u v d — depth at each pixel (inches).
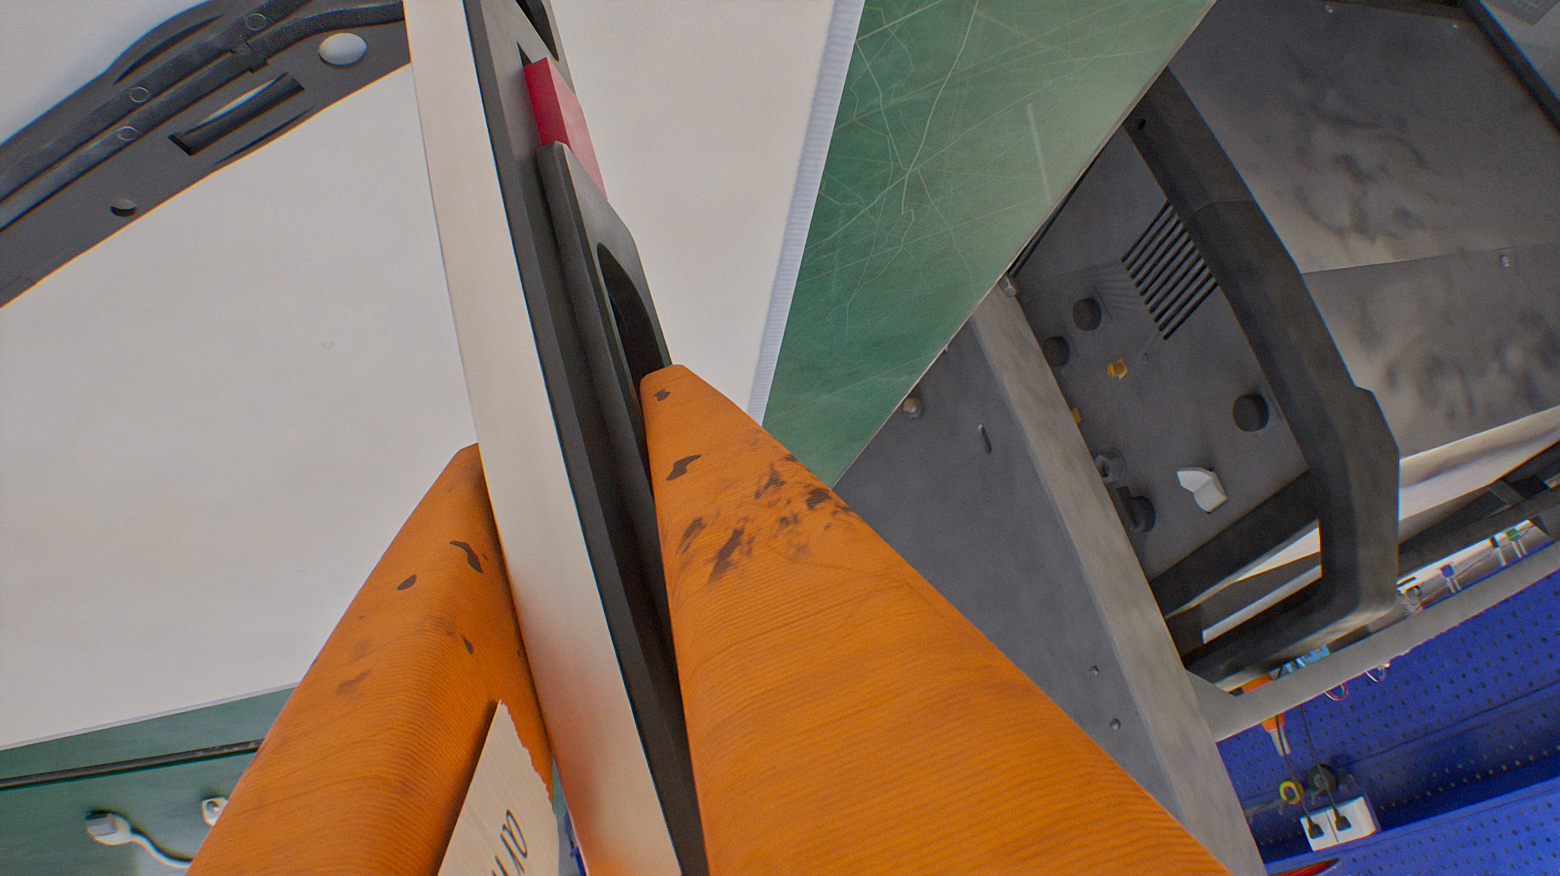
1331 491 23.22
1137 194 29.31
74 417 6.28
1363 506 23.02
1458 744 80.06
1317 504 23.61
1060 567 26.51
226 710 13.07
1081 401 33.63
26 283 4.94
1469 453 28.42
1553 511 32.85
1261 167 26.77
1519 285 28.61
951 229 8.16
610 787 2.28
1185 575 29.57
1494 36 36.42
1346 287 25.49
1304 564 97.39
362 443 7.95
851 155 6.91
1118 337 31.33
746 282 7.75
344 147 5.19
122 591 8.77
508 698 2.22
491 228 2.91
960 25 6.06
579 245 3.05
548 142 3.44
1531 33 54.90
